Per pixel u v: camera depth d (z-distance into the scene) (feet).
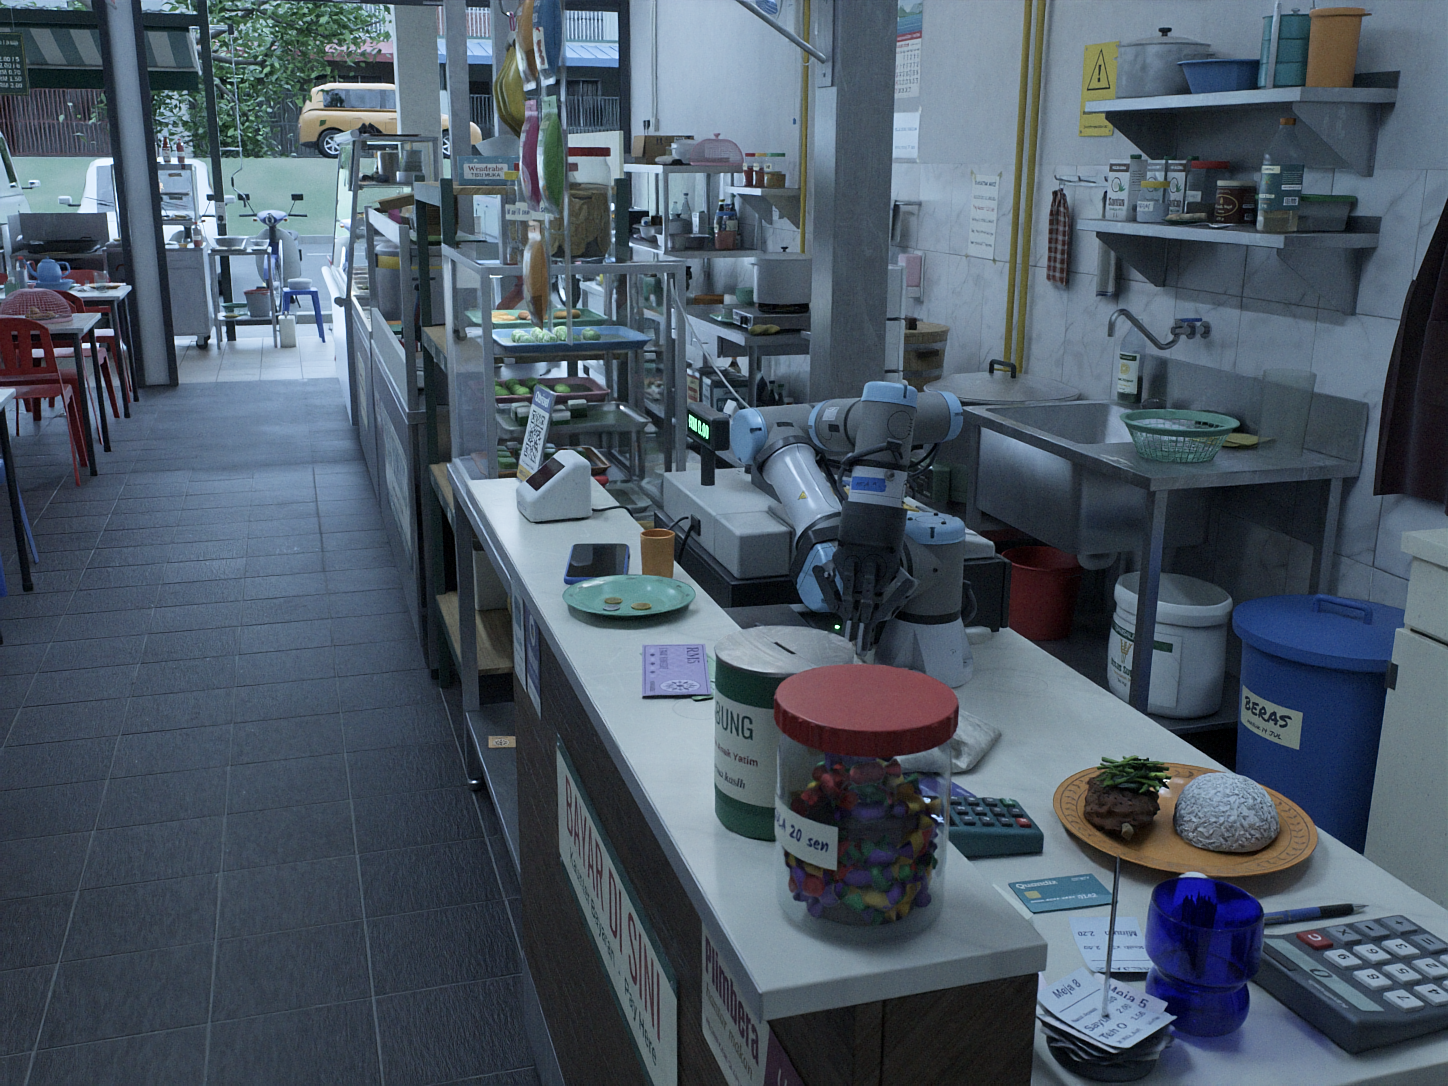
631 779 3.824
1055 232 15.336
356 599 16.849
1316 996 3.535
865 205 7.481
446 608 13.369
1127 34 13.990
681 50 29.174
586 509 6.396
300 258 50.788
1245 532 12.801
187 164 37.952
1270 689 10.338
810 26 22.143
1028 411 13.847
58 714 13.352
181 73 41.443
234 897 10.075
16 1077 8.102
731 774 3.420
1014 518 13.145
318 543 19.272
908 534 5.740
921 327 17.040
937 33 17.959
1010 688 5.843
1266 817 4.418
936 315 18.588
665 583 5.317
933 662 5.793
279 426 27.567
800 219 22.806
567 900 6.334
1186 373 13.370
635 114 33.286
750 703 3.331
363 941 9.520
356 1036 8.493
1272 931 4.012
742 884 3.211
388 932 9.630
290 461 24.364
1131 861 4.255
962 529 5.765
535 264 7.068
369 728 13.057
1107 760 4.670
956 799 4.576
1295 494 12.124
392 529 17.086
